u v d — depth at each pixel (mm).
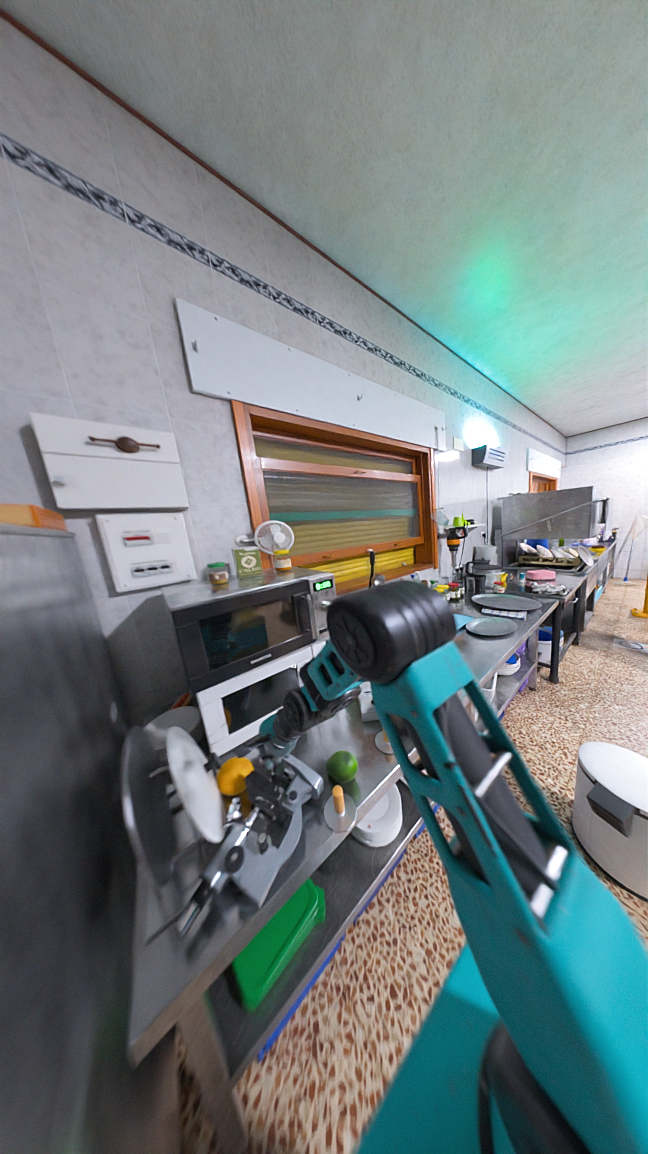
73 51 659
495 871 148
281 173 914
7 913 232
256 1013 515
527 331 1814
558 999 128
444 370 1914
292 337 1127
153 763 500
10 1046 206
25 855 269
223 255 934
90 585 773
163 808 458
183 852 454
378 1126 210
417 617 201
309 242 1138
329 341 1250
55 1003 261
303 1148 491
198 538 949
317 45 677
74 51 659
